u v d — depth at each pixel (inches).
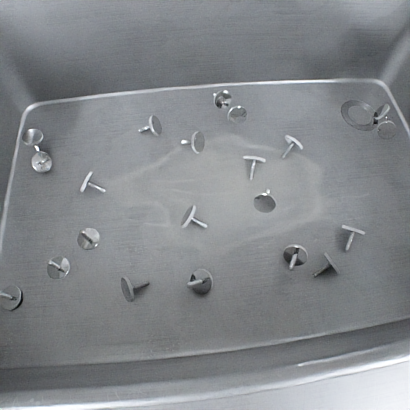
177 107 19.27
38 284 14.40
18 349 13.06
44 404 3.87
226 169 17.36
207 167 17.39
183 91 19.87
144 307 14.10
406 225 16.04
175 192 16.69
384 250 15.41
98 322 13.74
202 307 14.16
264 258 15.20
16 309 13.84
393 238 15.70
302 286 14.61
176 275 14.79
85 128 18.51
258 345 13.39
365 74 20.34
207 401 3.94
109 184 16.85
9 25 14.31
